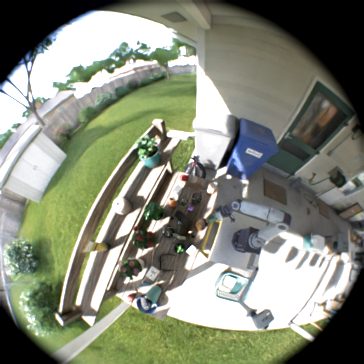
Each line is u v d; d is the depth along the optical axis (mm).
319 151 715
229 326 809
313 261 842
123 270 502
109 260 395
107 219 480
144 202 495
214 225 1603
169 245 794
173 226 853
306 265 882
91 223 378
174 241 879
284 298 766
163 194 979
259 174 1863
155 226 868
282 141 1154
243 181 1845
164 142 652
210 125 1129
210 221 619
